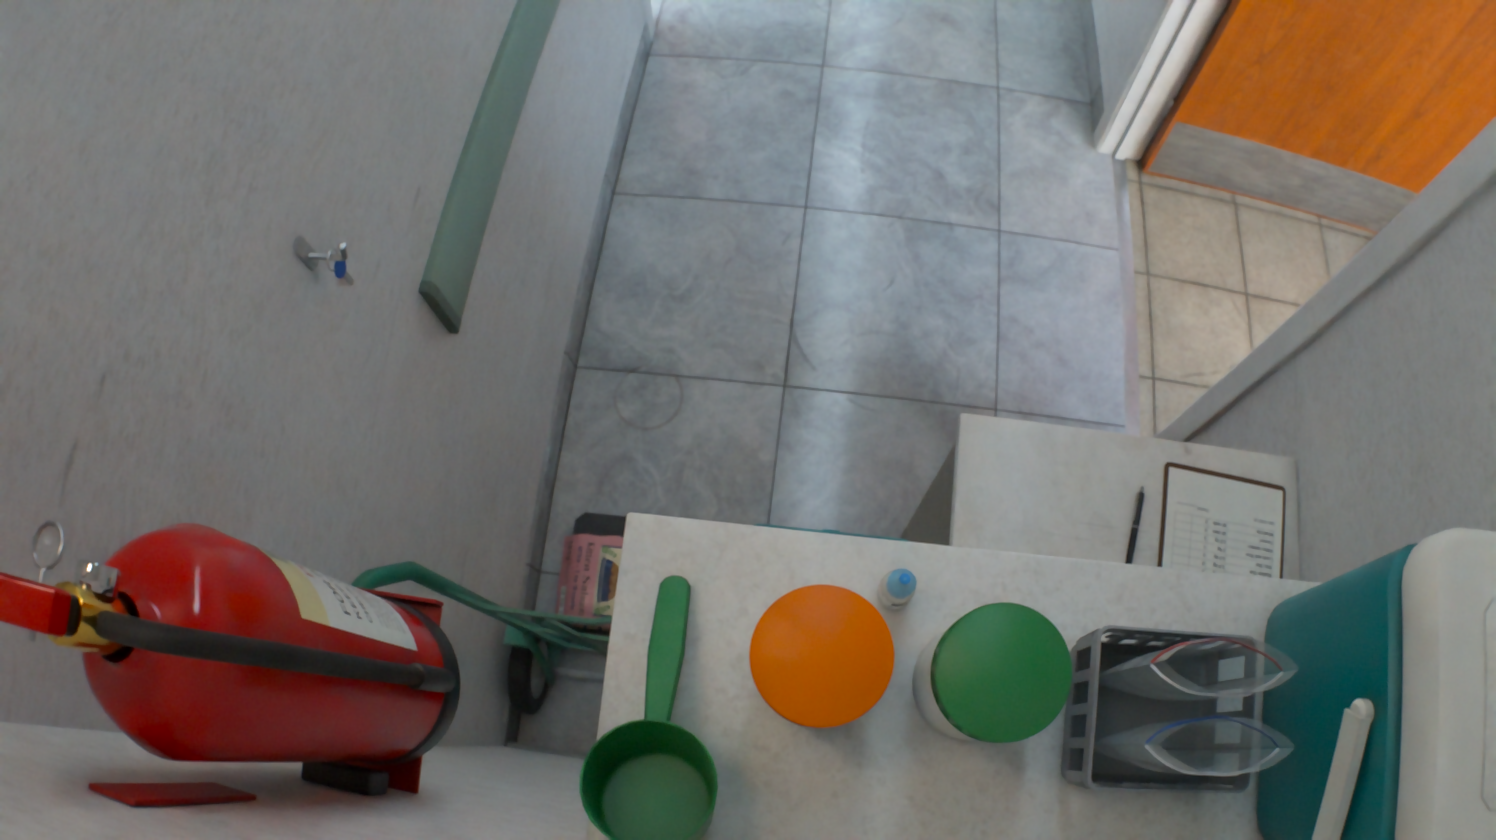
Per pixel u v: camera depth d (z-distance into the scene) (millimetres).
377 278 1114
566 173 1893
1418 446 902
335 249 933
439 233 1275
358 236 1040
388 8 971
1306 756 531
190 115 653
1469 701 393
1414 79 1660
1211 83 1910
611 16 2004
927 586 639
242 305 811
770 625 525
